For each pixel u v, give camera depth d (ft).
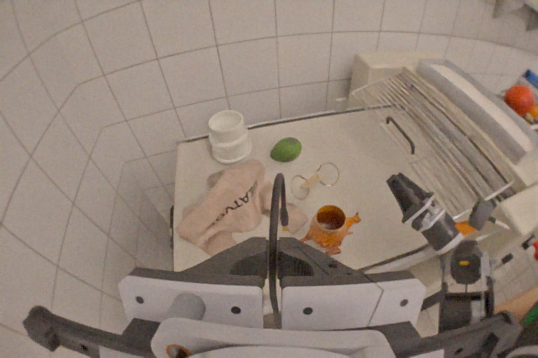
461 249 1.061
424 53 2.658
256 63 2.645
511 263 3.912
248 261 0.353
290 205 1.850
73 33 1.772
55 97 1.775
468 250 1.019
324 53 2.721
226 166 2.206
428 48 2.883
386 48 2.802
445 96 1.959
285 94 3.050
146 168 3.381
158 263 3.603
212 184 1.977
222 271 0.299
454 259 1.049
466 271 0.996
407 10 2.421
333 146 2.312
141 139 2.996
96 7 1.688
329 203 1.897
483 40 2.856
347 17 2.416
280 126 2.543
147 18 1.958
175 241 1.747
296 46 2.587
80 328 0.187
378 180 2.019
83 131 2.253
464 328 0.197
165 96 2.656
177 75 2.509
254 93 2.938
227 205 1.696
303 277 0.230
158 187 3.732
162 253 3.877
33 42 1.361
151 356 0.177
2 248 0.958
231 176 1.683
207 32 2.244
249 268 0.356
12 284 0.954
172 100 2.721
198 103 2.847
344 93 3.230
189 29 2.170
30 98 1.412
